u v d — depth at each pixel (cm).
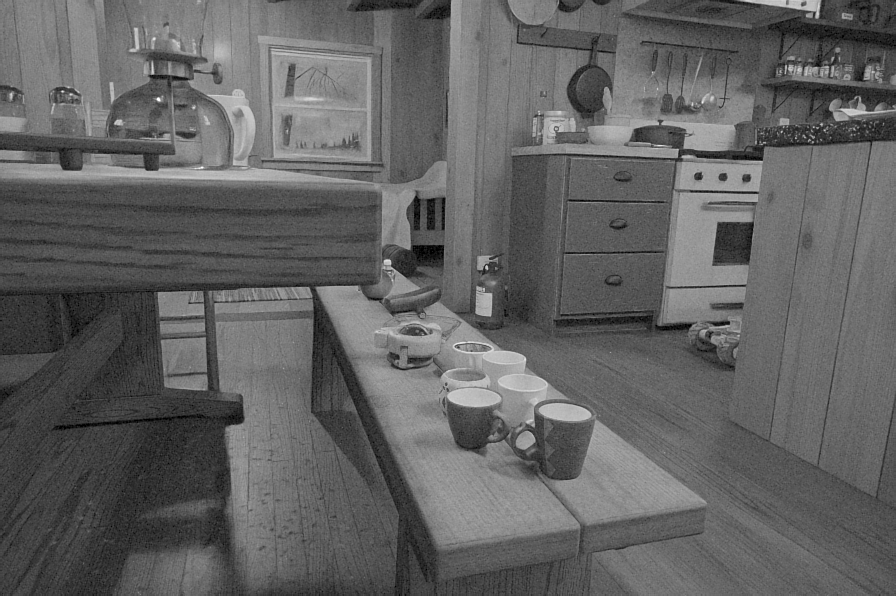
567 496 61.5
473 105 322.0
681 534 61.0
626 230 293.8
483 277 306.4
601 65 340.7
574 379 235.9
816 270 166.7
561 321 303.6
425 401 85.7
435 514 57.4
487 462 68.1
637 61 346.1
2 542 124.4
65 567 117.3
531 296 318.8
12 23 257.9
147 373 181.2
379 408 82.6
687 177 294.9
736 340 254.1
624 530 58.7
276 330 293.5
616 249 294.3
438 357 106.5
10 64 260.6
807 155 168.2
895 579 121.6
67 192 21.6
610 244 292.8
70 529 129.4
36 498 141.0
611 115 320.7
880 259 149.4
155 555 121.8
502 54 322.8
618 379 237.6
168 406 184.4
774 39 370.5
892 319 147.0
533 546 55.5
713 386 232.9
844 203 158.1
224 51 616.2
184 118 234.2
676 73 354.9
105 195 21.9
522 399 75.1
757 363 187.7
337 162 665.9
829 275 162.9
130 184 22.1
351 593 112.6
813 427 169.2
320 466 160.4
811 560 126.8
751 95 373.2
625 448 72.9
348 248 24.9
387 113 676.4
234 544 126.1
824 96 390.2
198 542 126.4
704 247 306.0
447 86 674.7
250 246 23.8
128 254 22.6
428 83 683.0
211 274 23.6
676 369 252.4
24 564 117.8
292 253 24.3
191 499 142.6
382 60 663.3
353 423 188.4
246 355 253.0
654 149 289.2
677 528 60.6
